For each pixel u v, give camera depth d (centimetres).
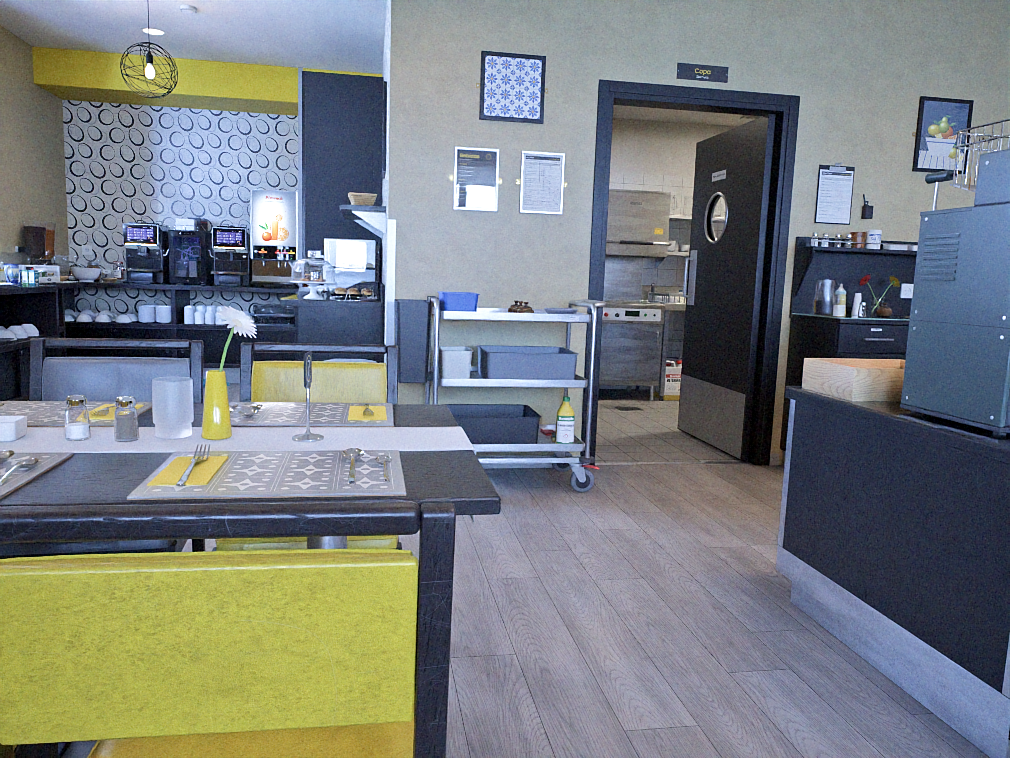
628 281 728.9
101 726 69.8
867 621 213.3
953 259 191.4
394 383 220.5
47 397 206.4
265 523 66.3
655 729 182.9
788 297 444.0
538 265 416.0
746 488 402.7
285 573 68.1
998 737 173.9
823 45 426.3
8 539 63.4
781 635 234.4
